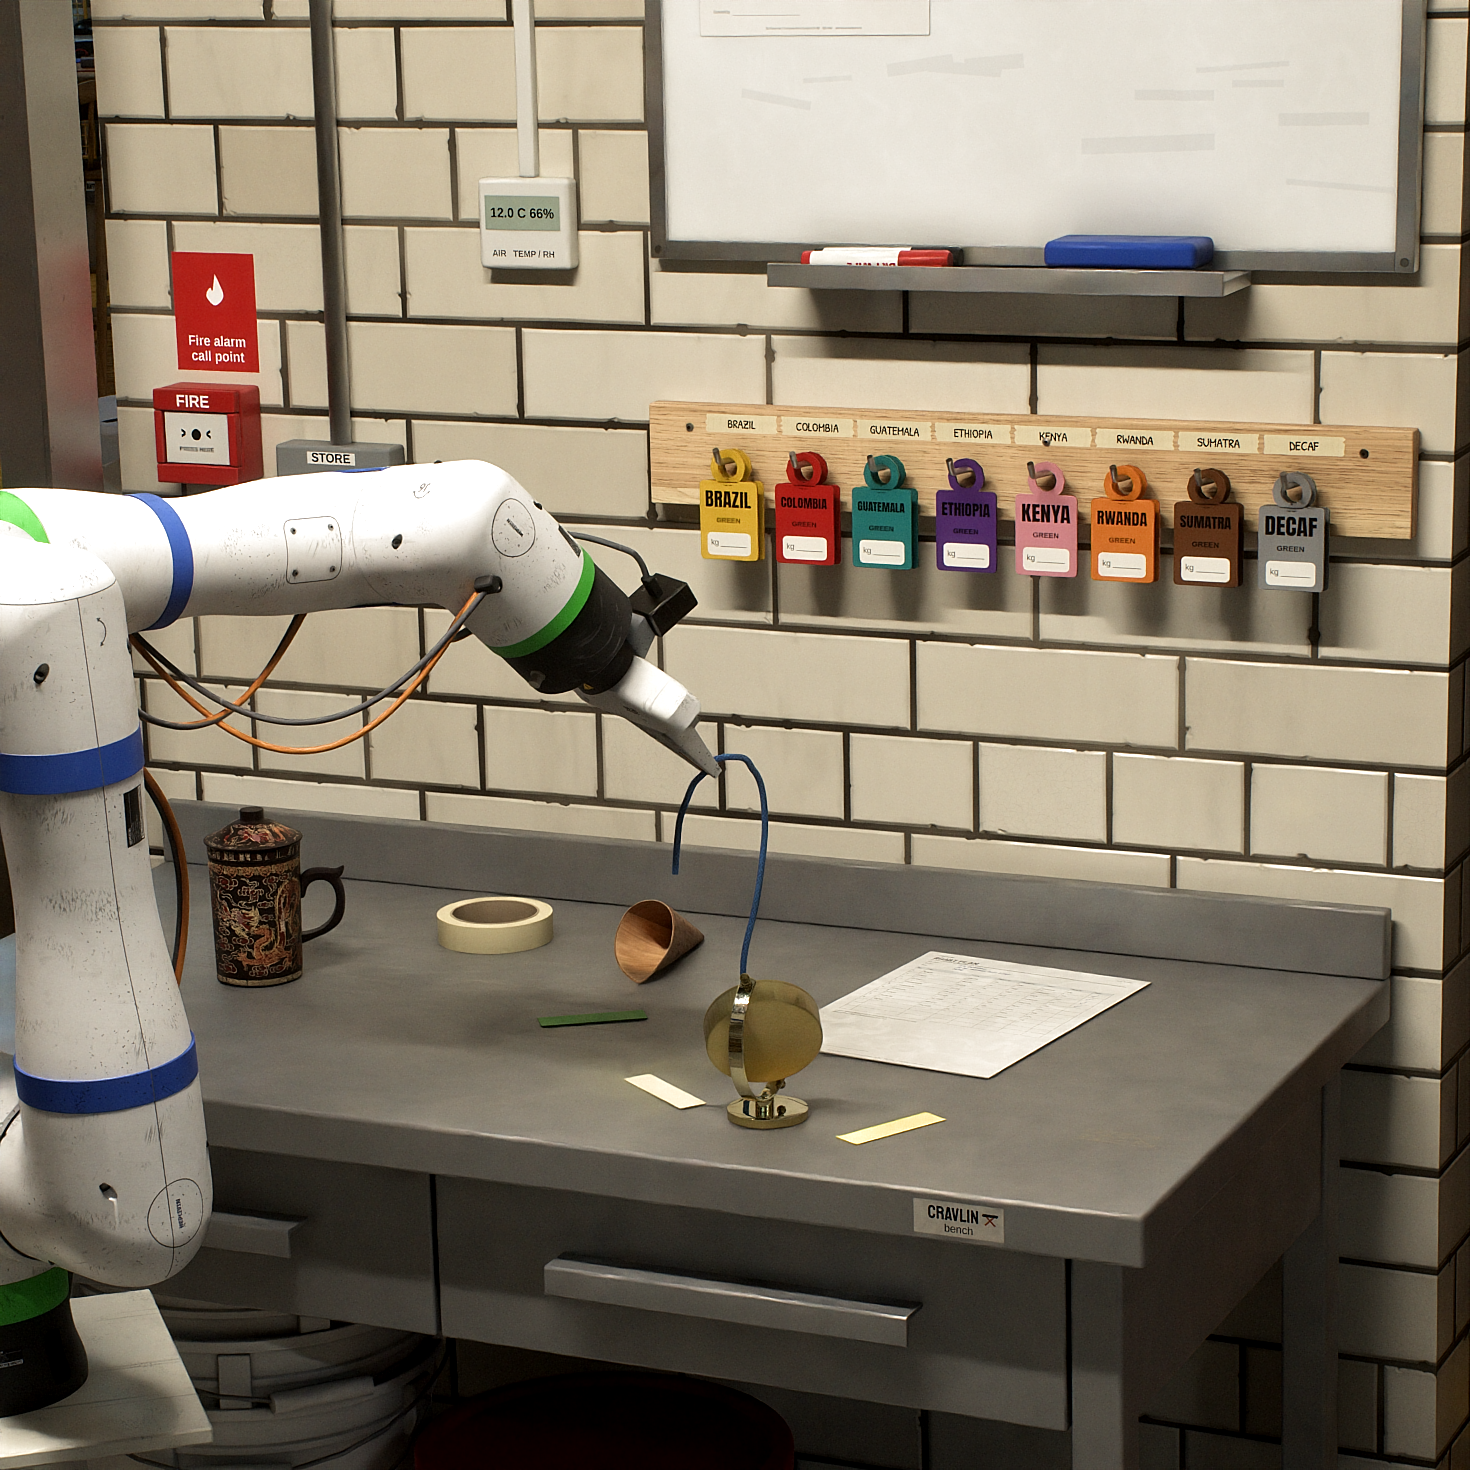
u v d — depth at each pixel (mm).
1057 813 3692
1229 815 3623
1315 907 3578
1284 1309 3616
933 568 3687
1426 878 3560
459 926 3736
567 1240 3292
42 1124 2860
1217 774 3619
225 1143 3360
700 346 3733
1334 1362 3635
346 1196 3373
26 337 3801
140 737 2821
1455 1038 3635
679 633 3811
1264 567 3500
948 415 3624
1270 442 3504
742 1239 3222
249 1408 3613
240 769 4055
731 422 3714
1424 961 3579
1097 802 3673
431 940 3783
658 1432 3654
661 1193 3193
